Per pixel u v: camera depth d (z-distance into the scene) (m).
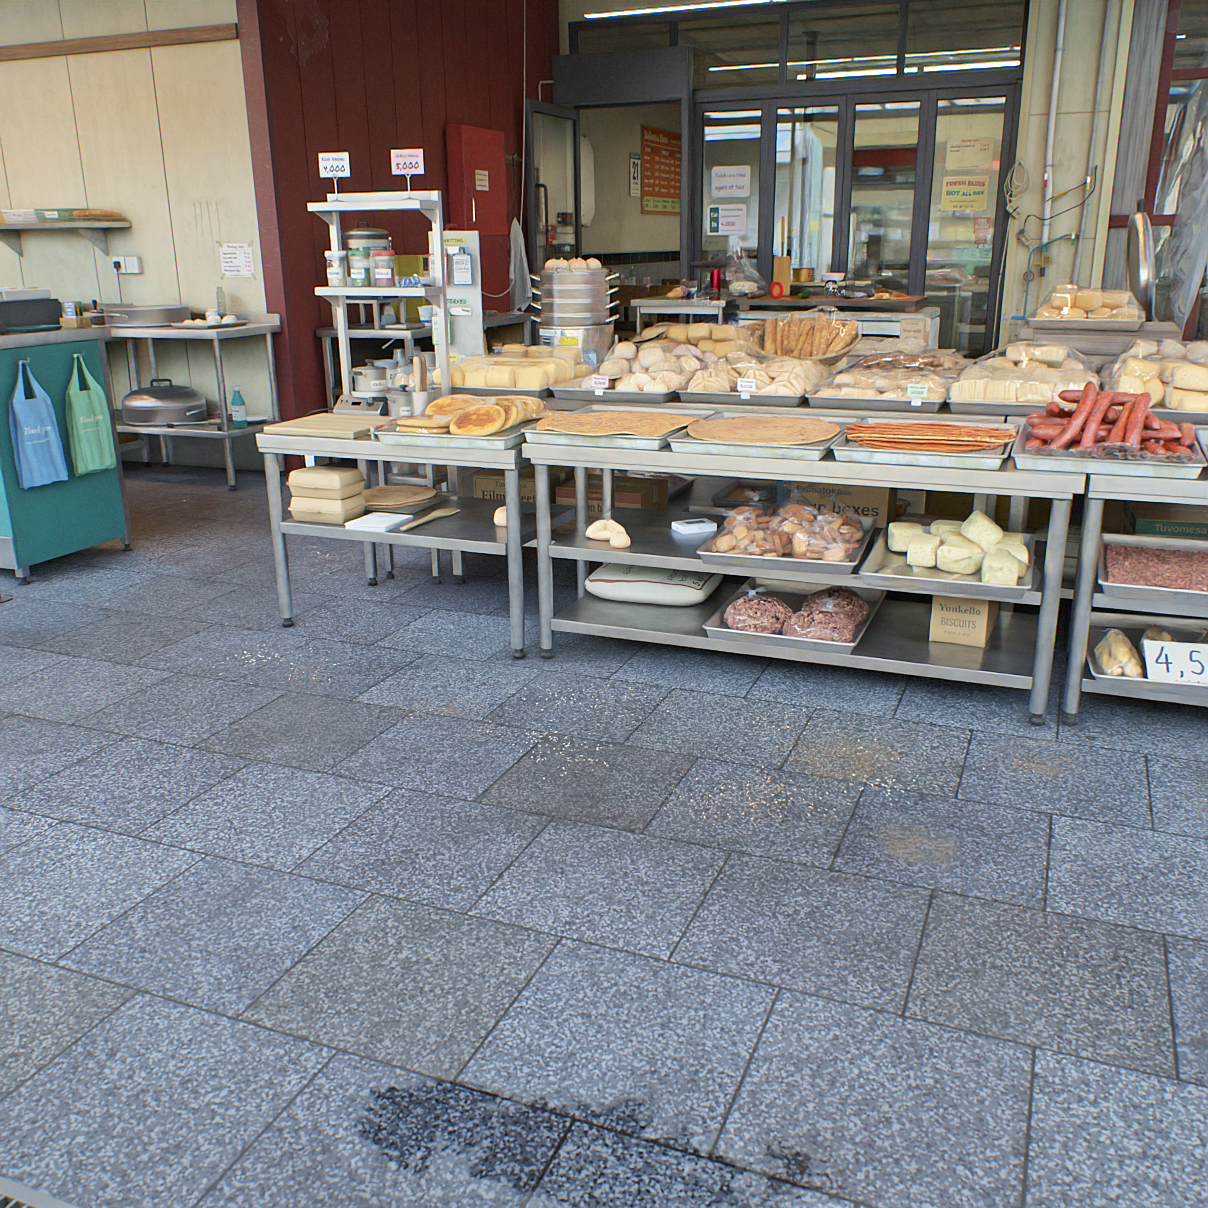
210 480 6.059
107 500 4.521
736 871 2.249
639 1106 1.642
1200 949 1.986
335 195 3.698
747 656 3.408
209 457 6.394
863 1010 1.840
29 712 3.061
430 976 1.939
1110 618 3.223
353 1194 1.496
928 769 2.670
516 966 1.963
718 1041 1.773
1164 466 2.640
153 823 2.464
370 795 2.577
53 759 2.778
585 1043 1.772
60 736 2.908
